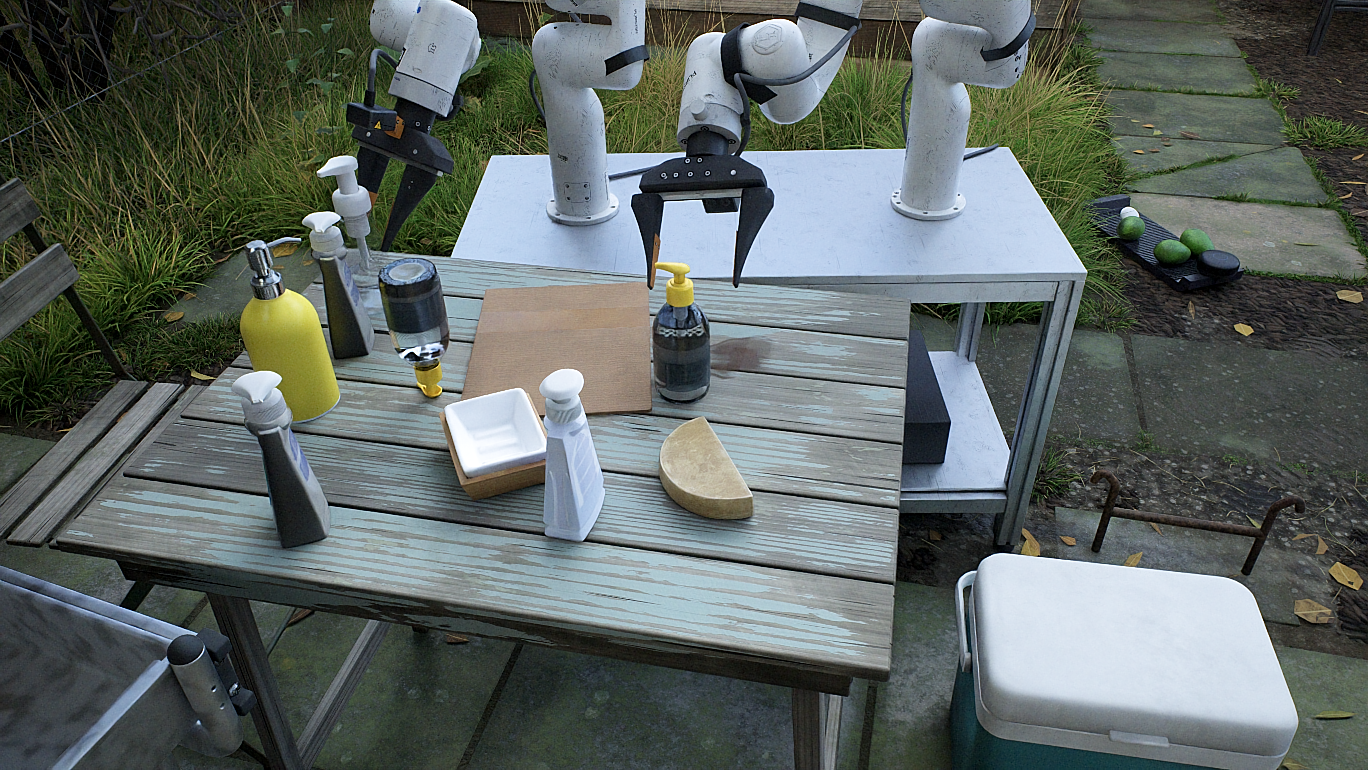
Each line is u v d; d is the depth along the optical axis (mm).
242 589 985
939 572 1833
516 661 1695
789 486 997
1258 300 2569
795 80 1138
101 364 2438
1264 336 2436
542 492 998
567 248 1602
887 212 1679
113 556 954
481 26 4017
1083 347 2411
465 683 1661
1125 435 2139
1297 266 2699
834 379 1144
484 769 1531
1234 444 2110
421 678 1671
